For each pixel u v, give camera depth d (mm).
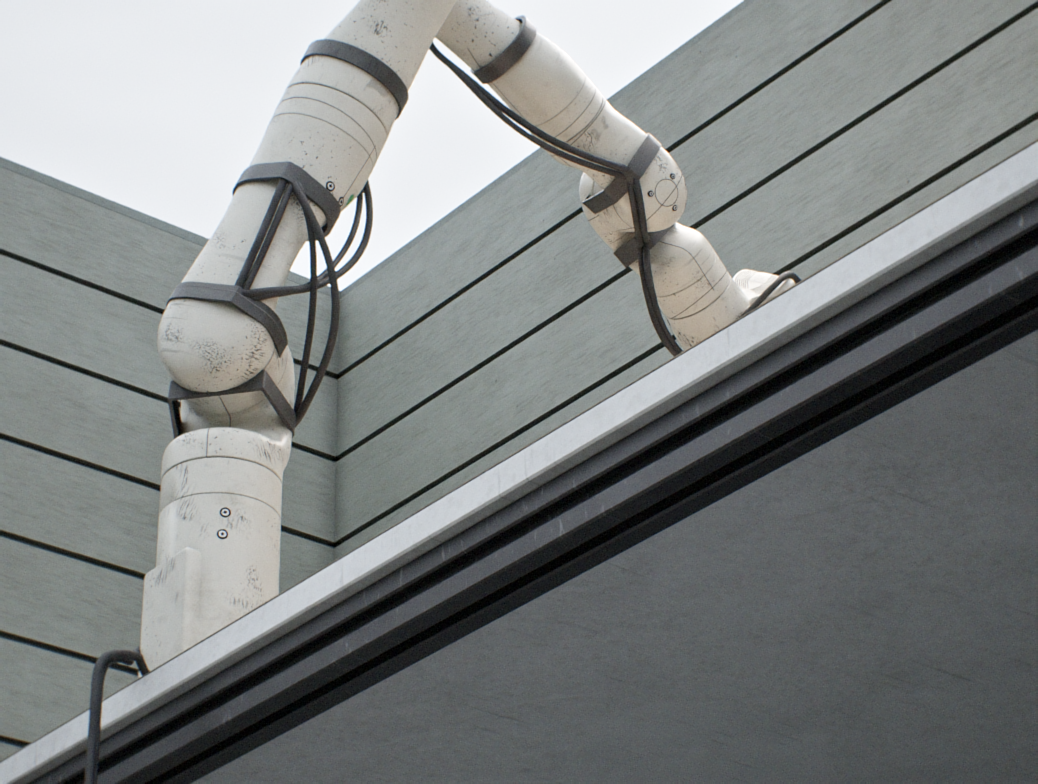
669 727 1916
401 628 1653
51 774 1961
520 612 1737
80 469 4273
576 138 2282
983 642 1793
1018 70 3538
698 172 4046
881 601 1732
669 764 1979
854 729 1925
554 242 4304
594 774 1994
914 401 1498
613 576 1692
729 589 1712
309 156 2059
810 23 3936
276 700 1750
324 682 1725
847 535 1646
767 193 3892
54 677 4078
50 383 4305
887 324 1390
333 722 1896
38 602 4115
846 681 1848
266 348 2003
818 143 3834
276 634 1761
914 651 1804
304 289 2023
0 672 4018
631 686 1848
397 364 4578
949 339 1353
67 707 4071
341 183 2069
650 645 1788
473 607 1641
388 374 4592
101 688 1840
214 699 1814
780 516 1621
